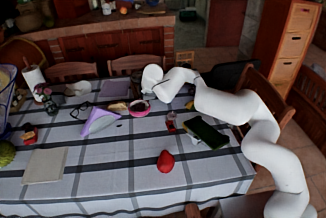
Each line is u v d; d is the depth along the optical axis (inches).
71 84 54.30
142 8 89.32
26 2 78.31
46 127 40.44
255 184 58.52
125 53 84.33
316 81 66.97
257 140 18.21
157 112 42.36
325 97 64.14
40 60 73.95
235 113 19.19
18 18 69.00
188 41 159.97
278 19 62.05
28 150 35.44
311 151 66.10
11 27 73.68
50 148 35.56
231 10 129.41
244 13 90.78
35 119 42.79
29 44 70.78
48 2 77.87
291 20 58.08
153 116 41.38
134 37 80.01
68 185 29.34
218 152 33.00
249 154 18.64
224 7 127.68
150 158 32.81
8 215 31.16
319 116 71.58
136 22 74.34
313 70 69.43
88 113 43.45
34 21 71.63
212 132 31.43
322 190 53.59
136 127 38.99
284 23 59.21
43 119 42.64
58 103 46.97
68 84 54.41
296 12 56.49
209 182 29.07
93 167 31.95
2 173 31.23
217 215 35.67
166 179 29.49
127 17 76.11
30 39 73.02
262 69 76.69
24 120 42.73
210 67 121.36
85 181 29.86
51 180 30.00
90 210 31.12
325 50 138.43
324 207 49.05
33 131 38.04
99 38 78.58
